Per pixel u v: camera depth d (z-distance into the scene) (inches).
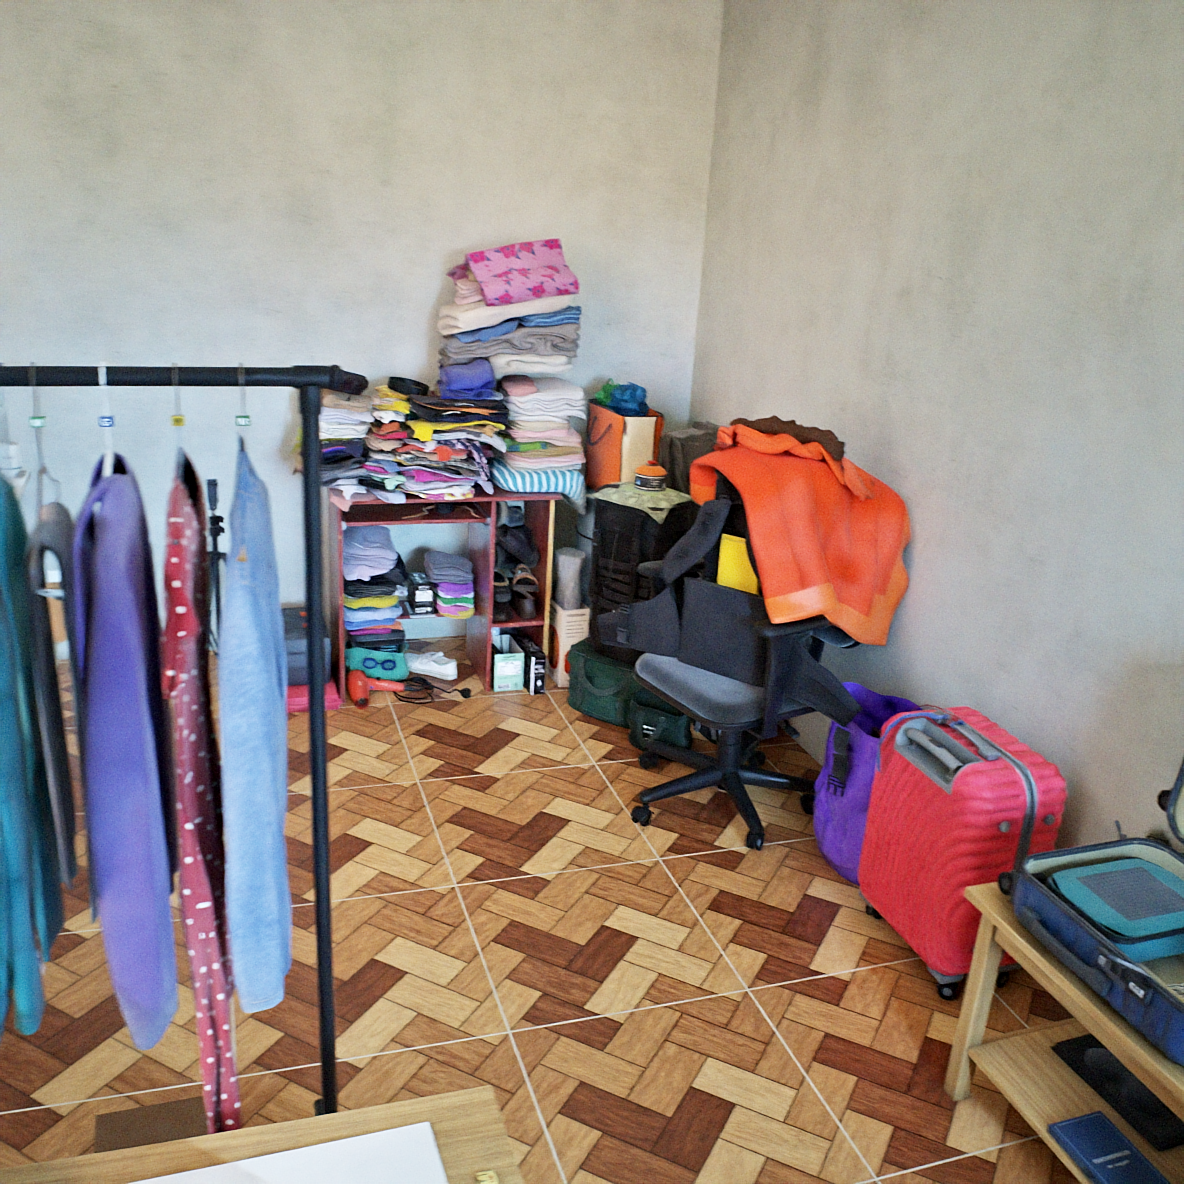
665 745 142.45
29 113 141.34
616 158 167.29
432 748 146.68
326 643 156.15
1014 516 109.94
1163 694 93.00
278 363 161.69
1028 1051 90.00
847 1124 89.21
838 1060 96.18
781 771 146.58
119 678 48.96
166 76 144.97
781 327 153.30
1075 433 101.35
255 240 155.21
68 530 57.01
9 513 56.50
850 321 136.59
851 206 134.91
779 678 119.65
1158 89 89.75
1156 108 90.09
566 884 119.19
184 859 54.83
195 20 143.86
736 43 161.38
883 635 128.85
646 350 178.88
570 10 158.19
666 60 164.76
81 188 146.15
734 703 122.10
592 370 177.14
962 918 100.05
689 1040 97.57
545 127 162.54
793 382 150.93
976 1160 86.22
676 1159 84.89
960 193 115.05
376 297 163.00
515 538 160.04
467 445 151.56
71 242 147.90
